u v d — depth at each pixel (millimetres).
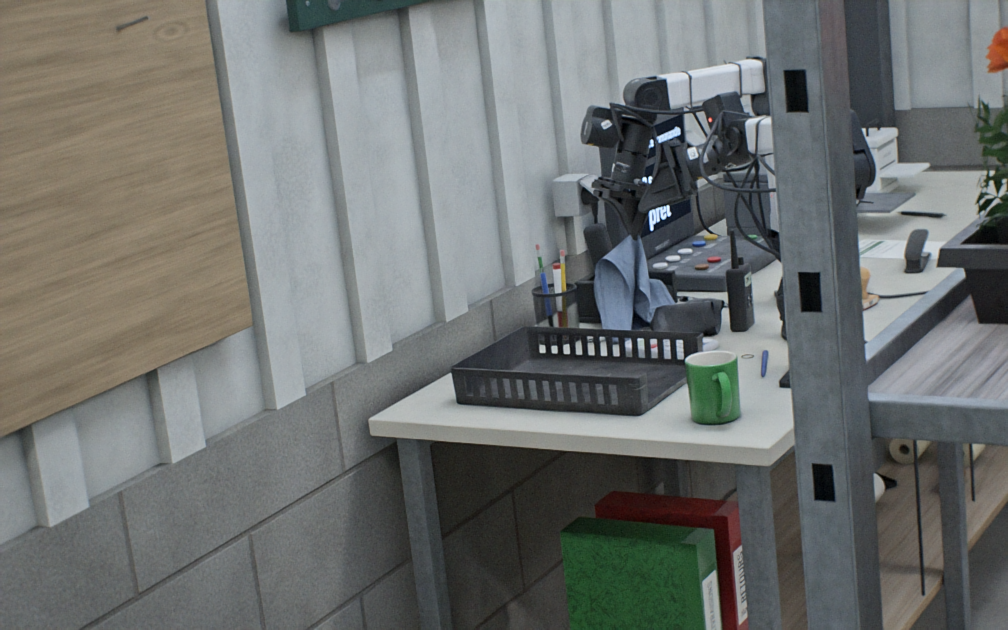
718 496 4311
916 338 1108
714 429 2770
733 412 2790
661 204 3105
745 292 3264
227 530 2741
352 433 3013
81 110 2418
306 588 2917
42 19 2352
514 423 2904
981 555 4505
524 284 3487
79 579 2472
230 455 2741
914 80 4957
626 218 3269
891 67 4944
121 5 2477
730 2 4333
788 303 958
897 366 1067
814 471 1001
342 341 3018
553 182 3564
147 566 2589
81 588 2476
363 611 3057
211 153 2650
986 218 1180
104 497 2515
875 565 1007
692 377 2783
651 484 3996
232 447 2745
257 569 2806
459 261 3283
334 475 2973
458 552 3312
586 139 3219
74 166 2410
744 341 3220
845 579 985
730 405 2748
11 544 2371
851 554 980
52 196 2377
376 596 3089
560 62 3581
